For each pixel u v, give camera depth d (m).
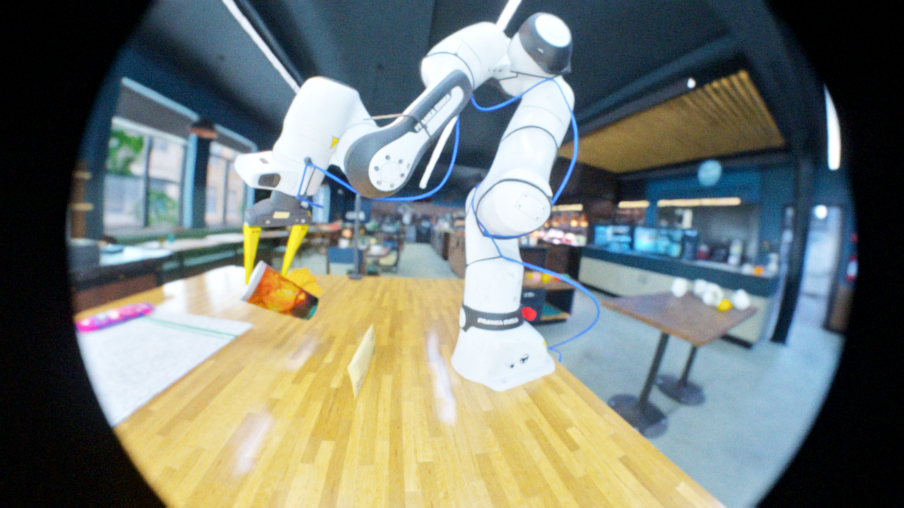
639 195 5.439
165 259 0.554
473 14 1.516
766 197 2.445
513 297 0.385
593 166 4.497
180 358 0.250
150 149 1.449
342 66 2.226
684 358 1.589
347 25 1.590
